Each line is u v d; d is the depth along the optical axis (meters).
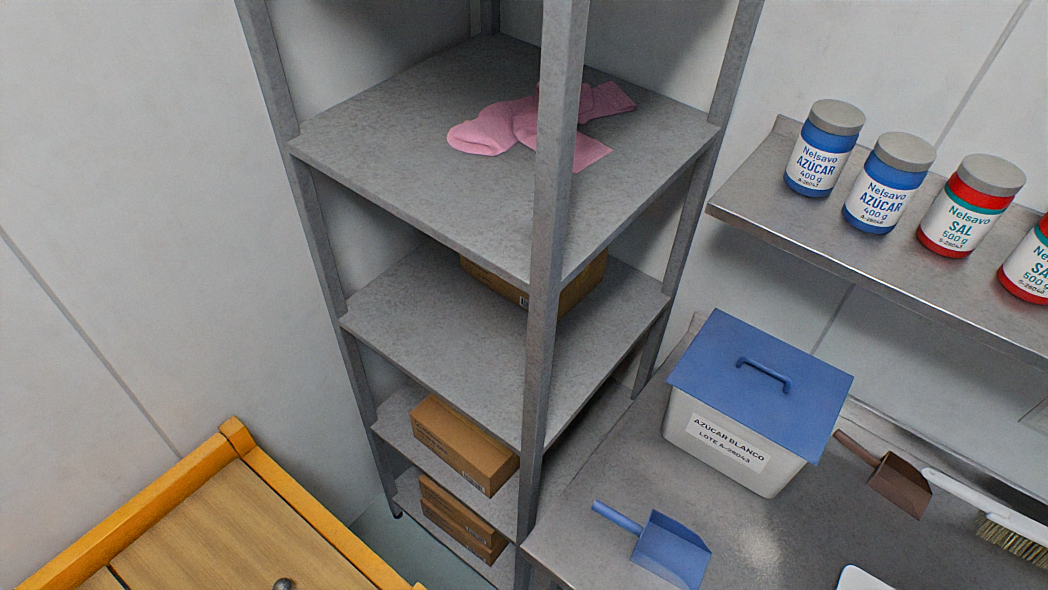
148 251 0.967
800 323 1.237
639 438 1.216
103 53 0.788
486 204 0.866
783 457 1.026
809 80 0.954
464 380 1.172
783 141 1.011
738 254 1.235
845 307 1.150
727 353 1.121
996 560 1.077
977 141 0.860
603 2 1.097
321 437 1.610
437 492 1.670
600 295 1.336
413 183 0.892
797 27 0.921
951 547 1.089
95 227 0.883
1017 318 0.759
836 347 1.216
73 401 0.985
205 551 1.124
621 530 1.089
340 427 1.662
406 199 0.867
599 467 1.170
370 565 1.140
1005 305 0.774
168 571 1.098
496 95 1.070
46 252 0.846
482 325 1.266
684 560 1.054
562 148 0.604
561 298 1.227
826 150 0.850
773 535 1.092
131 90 0.835
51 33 0.735
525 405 0.960
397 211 0.861
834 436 1.193
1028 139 0.823
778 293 1.229
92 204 0.865
